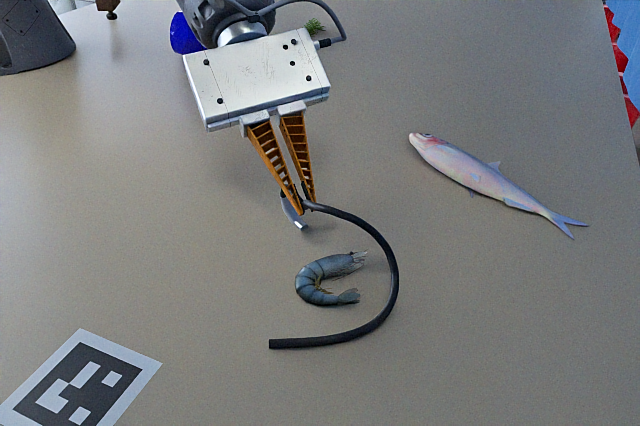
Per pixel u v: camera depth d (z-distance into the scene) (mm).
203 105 480
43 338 417
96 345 411
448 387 382
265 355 405
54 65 932
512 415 363
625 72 893
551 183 616
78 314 438
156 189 599
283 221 550
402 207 573
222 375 389
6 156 659
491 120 758
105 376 387
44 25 919
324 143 695
